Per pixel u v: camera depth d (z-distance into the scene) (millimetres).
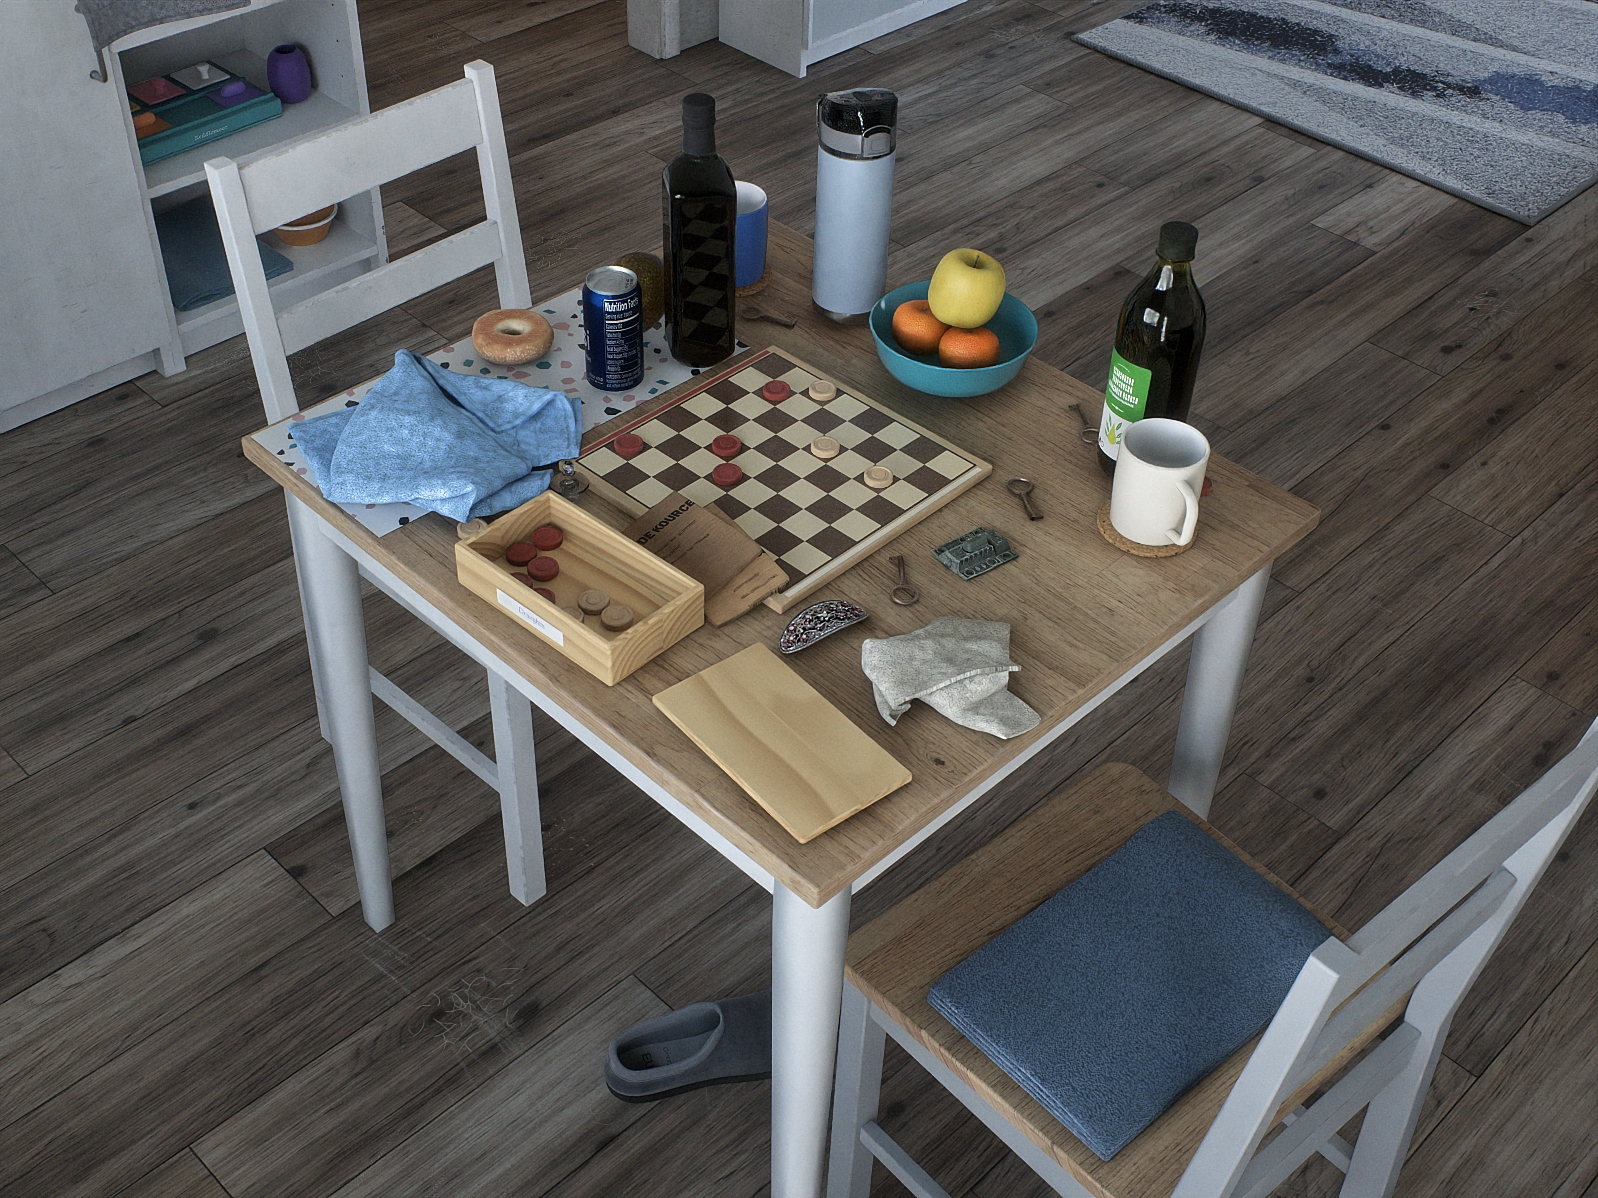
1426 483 3074
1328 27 4452
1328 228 3724
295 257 3341
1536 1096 2160
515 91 4078
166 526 2883
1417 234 3716
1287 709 2647
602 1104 2111
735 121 4001
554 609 1573
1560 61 4344
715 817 1465
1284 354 3362
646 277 1921
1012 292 3496
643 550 1637
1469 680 2706
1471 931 1534
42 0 2693
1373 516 3000
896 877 2384
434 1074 2135
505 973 2248
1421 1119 2131
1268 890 1762
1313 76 4238
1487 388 3297
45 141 2802
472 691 2622
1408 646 2759
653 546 1694
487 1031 2183
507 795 2210
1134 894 1759
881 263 1971
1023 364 1889
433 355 1941
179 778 2476
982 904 1773
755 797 1459
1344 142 3989
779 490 1766
